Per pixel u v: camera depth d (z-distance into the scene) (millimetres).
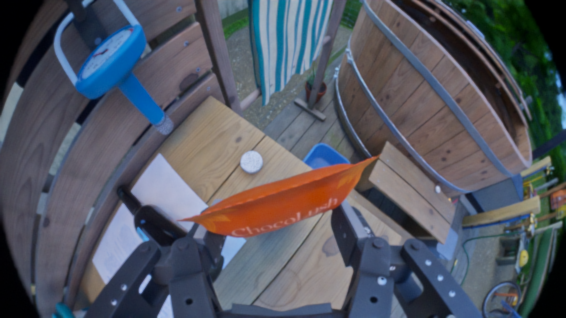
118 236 203
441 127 550
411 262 52
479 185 586
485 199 934
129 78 116
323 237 233
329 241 231
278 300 199
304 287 207
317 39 604
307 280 211
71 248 127
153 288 53
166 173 250
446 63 383
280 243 228
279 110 1351
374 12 601
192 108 293
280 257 221
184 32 176
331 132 1304
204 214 52
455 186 702
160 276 55
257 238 229
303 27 461
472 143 448
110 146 173
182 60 207
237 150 271
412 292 51
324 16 496
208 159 263
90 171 151
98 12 58
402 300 50
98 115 133
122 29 89
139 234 167
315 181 58
